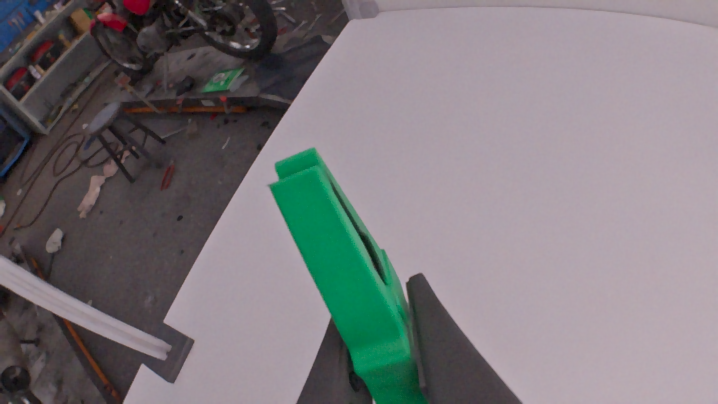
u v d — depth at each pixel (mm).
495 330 318
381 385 72
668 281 281
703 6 408
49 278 1929
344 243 60
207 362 391
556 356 287
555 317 306
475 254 367
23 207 2695
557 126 420
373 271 64
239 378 368
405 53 599
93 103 3373
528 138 424
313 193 56
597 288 305
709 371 223
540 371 285
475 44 559
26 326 1531
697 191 312
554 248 341
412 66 572
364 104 553
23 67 3123
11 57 3026
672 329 257
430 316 74
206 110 2255
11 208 2826
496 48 538
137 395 391
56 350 1359
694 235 291
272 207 493
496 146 433
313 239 59
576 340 288
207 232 1660
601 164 372
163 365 391
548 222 358
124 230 1898
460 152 445
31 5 3292
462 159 438
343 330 68
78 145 2873
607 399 250
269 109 2057
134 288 1618
